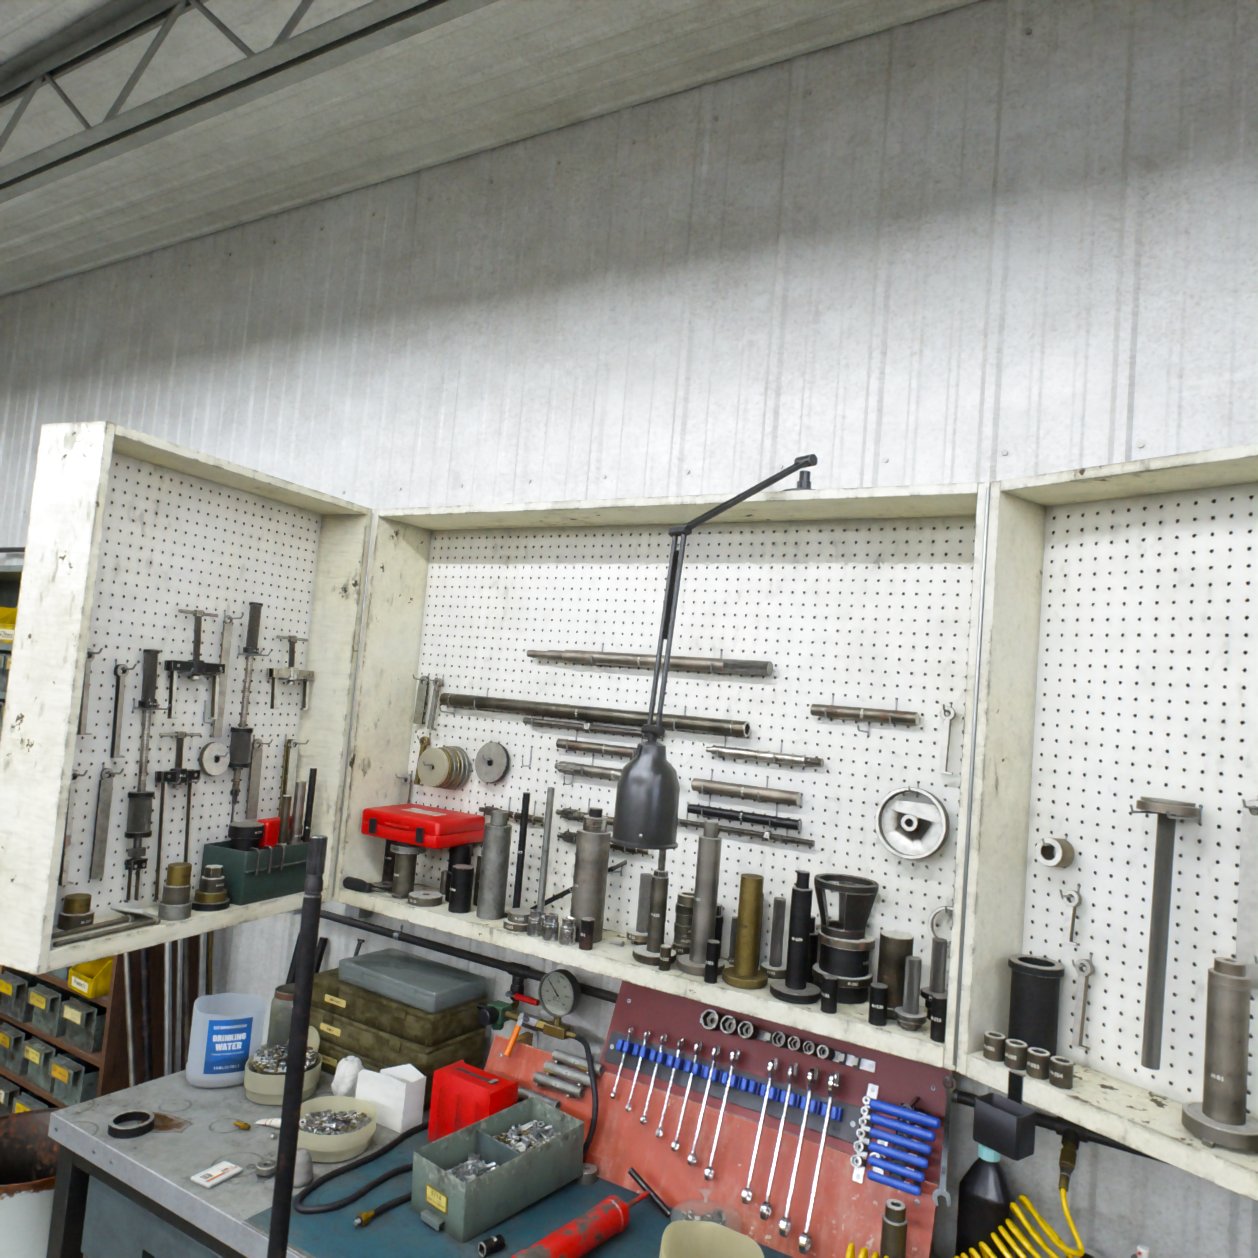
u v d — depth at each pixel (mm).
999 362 1797
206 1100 2020
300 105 2442
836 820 1831
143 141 2125
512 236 2490
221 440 3065
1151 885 1426
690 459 2135
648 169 2278
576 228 2379
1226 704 1370
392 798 2389
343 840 2264
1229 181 1627
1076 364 1726
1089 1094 1361
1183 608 1432
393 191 2754
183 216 3113
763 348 2067
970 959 1498
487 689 2318
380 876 2364
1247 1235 1460
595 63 2178
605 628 2158
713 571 2028
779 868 1882
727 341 2116
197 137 2633
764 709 1934
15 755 1660
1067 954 1517
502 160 2538
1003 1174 1565
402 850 2192
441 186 2647
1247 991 1239
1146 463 1360
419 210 2677
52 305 3739
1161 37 1710
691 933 1822
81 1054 2608
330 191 2860
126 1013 2533
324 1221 1610
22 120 2621
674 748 2033
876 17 1964
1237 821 1342
